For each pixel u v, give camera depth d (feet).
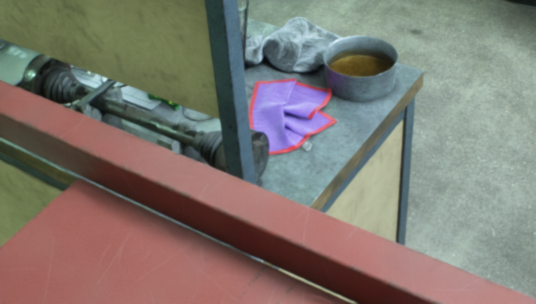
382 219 5.698
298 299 1.995
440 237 8.123
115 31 3.685
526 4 11.419
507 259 7.832
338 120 4.945
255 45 5.382
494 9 11.437
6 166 5.233
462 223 8.250
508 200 8.458
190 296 2.024
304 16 11.558
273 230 2.000
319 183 4.525
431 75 10.267
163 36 3.508
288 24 5.611
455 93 9.947
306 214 2.036
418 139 9.316
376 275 1.869
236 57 3.375
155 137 4.890
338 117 4.967
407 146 5.563
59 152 2.383
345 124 4.911
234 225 2.069
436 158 9.044
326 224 2.005
